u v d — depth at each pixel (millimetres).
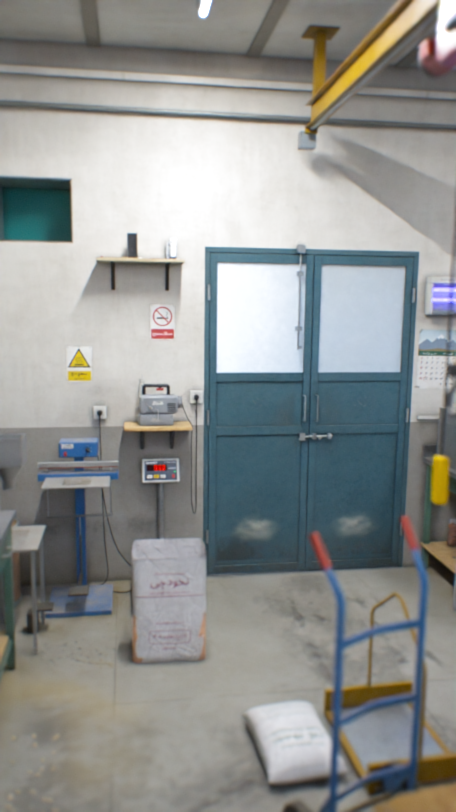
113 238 4415
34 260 4363
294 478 4871
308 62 4427
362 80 3255
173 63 4305
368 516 5003
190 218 4468
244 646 3886
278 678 3560
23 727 3126
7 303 4379
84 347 4493
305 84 4407
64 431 4561
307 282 4653
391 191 4640
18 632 4017
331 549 5000
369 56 3185
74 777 2802
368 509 4995
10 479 3749
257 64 4381
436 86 4575
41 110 4232
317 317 4701
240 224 4523
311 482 4883
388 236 4686
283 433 4794
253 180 4491
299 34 4016
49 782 2771
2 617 4118
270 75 4404
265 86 4372
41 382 4488
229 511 4837
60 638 3952
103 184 4354
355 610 4360
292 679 3552
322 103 3944
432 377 4893
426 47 2397
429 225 4717
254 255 4570
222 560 4886
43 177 4300
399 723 3141
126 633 4021
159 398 4451
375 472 4958
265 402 4752
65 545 4683
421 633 2376
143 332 4537
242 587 4690
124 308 4494
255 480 4830
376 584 4768
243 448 4780
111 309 4483
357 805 2515
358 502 4974
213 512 4807
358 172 4586
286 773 2736
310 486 4886
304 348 4722
